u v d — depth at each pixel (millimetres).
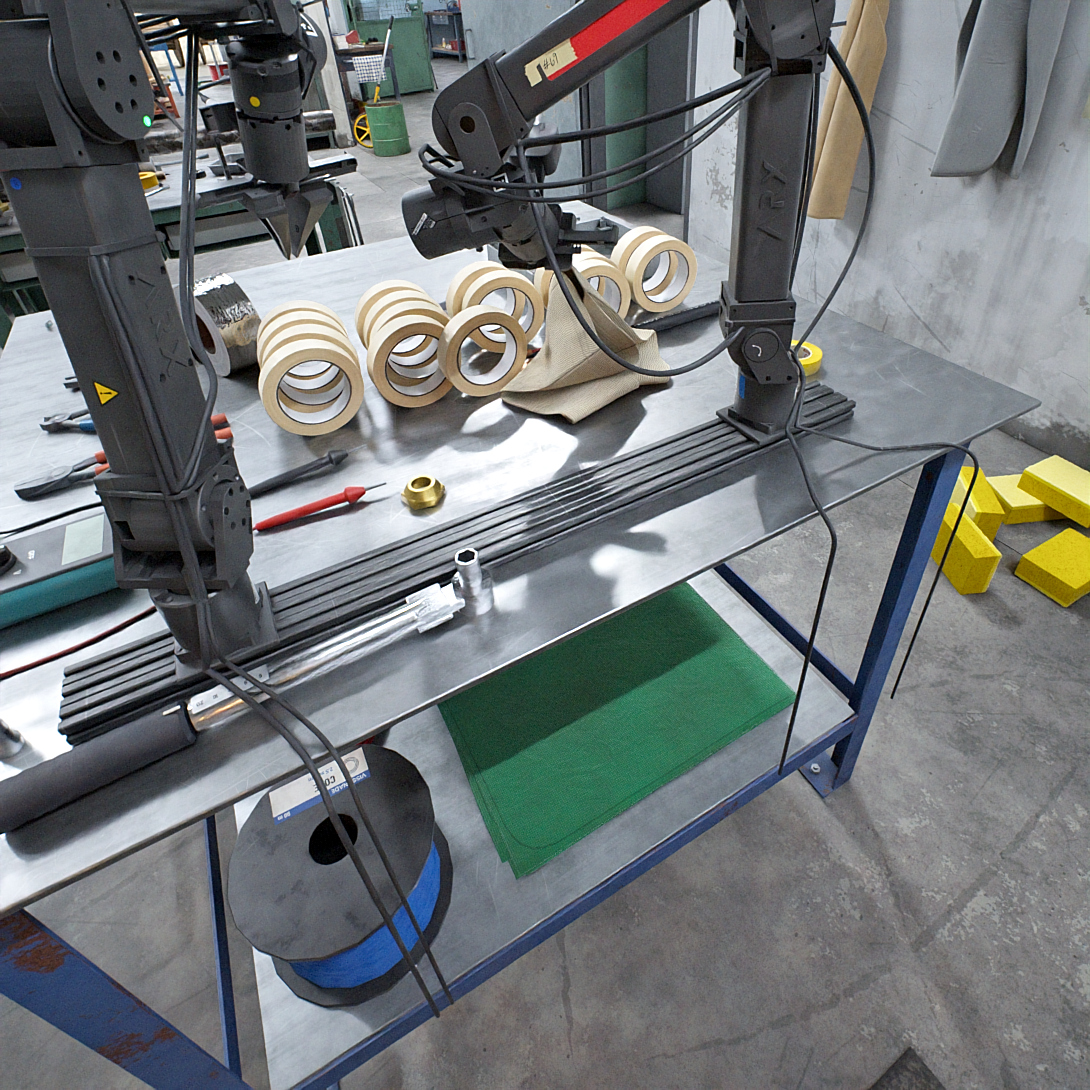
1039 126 1764
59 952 469
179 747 445
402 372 834
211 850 981
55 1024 503
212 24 559
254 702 454
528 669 1189
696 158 2989
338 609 524
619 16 487
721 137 2809
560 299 774
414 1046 964
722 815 1000
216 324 829
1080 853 1125
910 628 1522
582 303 749
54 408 855
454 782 1031
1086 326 1818
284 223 656
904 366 830
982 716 1337
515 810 985
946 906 1072
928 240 2141
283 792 870
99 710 460
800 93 510
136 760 430
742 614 1271
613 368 773
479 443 740
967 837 1155
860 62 2039
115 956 1075
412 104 8881
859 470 665
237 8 504
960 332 2145
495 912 884
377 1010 805
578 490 631
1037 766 1249
